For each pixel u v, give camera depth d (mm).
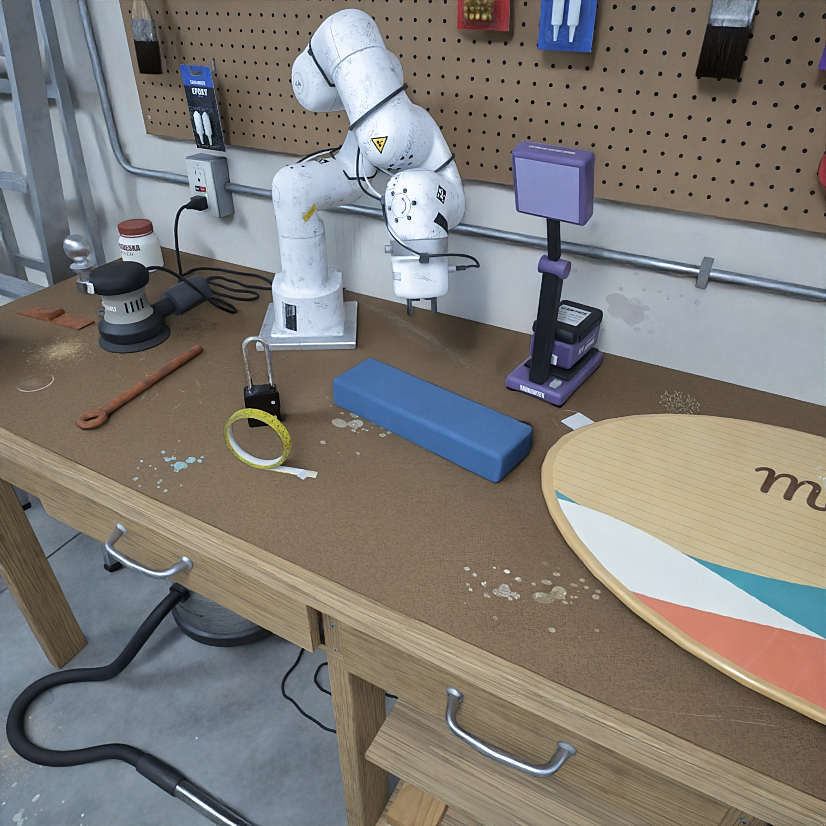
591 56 873
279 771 1373
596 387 1018
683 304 1011
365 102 768
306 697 1519
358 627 674
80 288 1290
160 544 857
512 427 839
